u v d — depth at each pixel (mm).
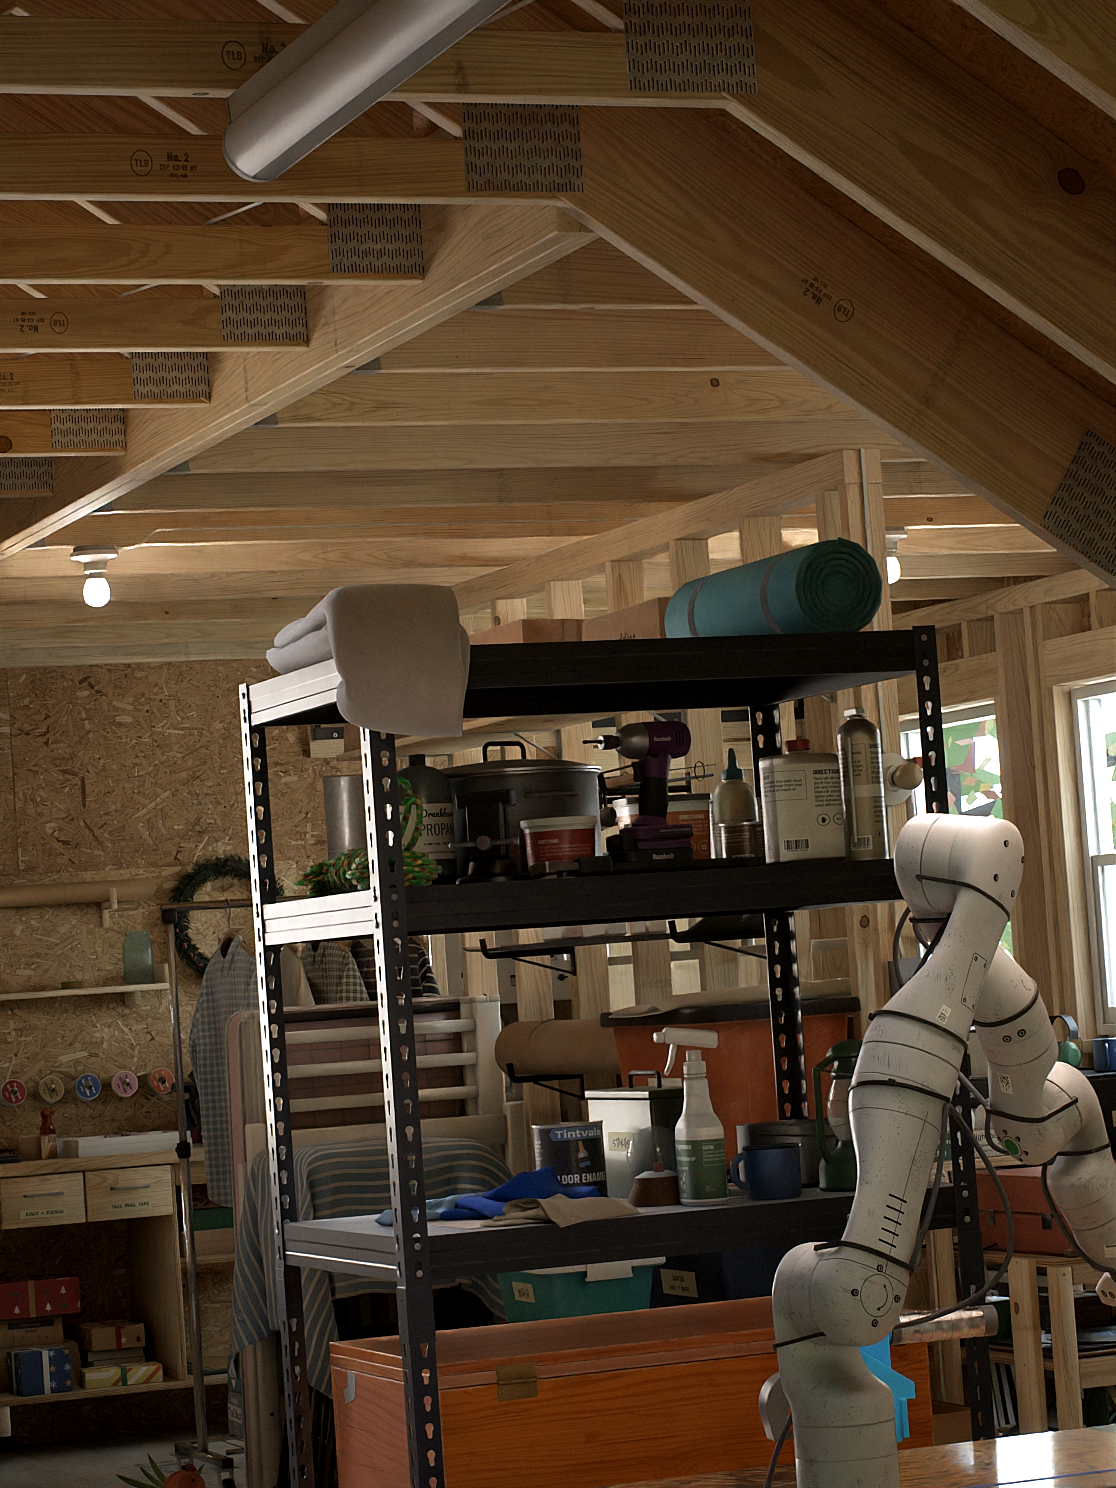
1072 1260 7590
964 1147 5746
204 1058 10682
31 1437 11985
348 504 8687
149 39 4755
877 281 5790
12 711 12143
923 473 9234
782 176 5745
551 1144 5905
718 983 9085
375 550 10000
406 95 4880
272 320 6719
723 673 5664
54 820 12166
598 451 8259
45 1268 12043
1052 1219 7655
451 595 5451
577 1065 9441
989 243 5170
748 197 5721
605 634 8836
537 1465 5495
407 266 6165
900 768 8132
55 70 4707
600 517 9578
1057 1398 7587
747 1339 5630
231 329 6690
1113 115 4584
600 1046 9276
